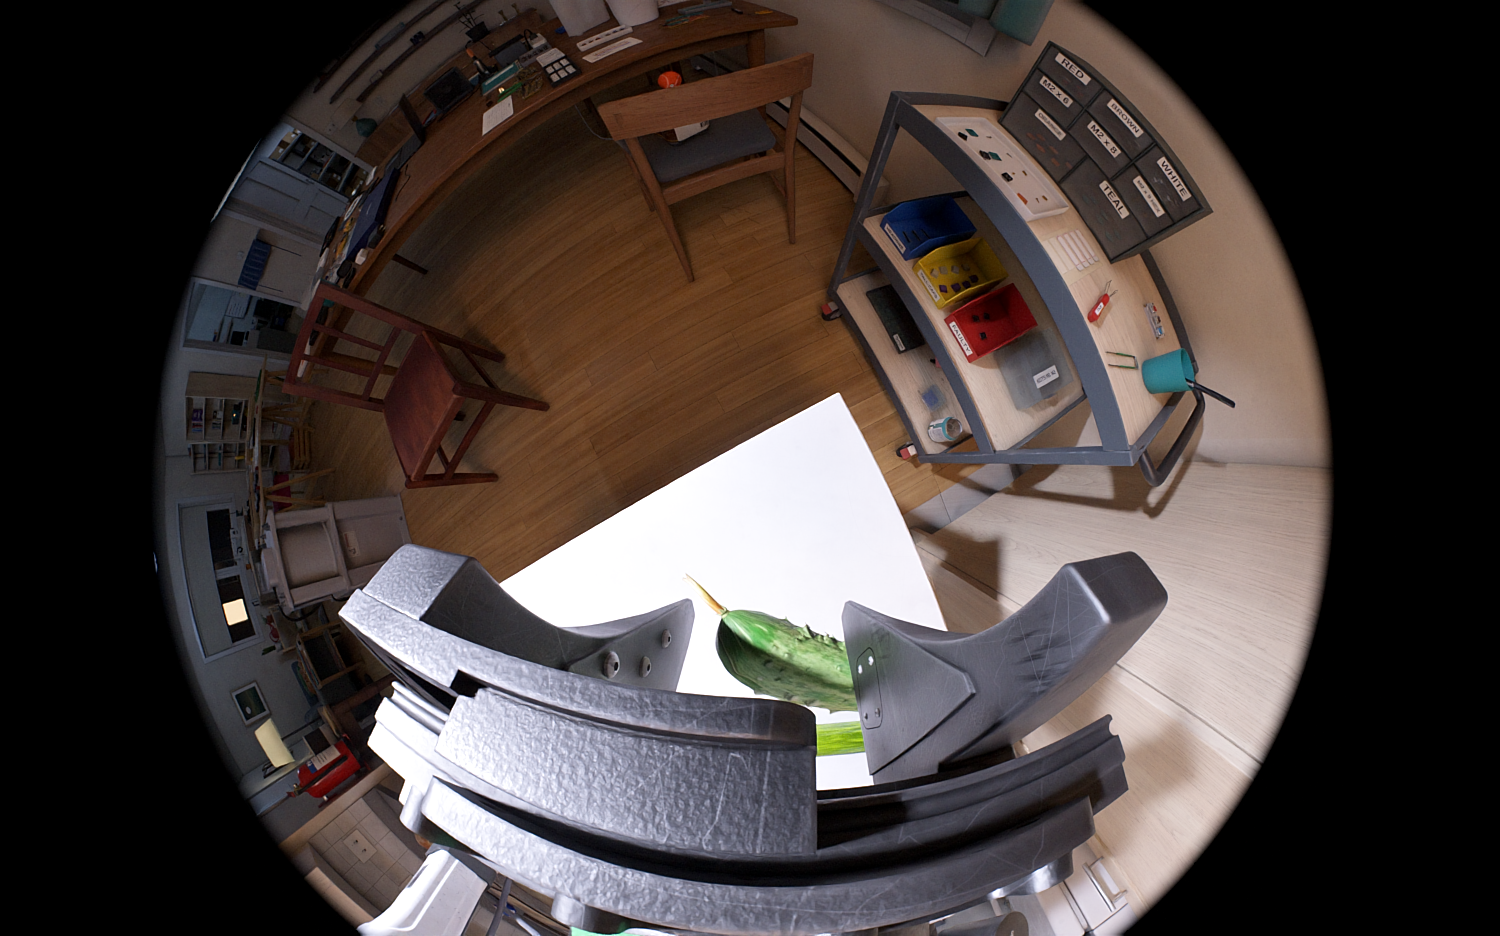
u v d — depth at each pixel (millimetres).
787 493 280
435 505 1232
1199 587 146
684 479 285
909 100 241
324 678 1037
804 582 283
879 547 276
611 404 1136
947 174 590
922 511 1079
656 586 292
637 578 293
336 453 1328
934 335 570
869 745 84
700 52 403
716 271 1084
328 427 1336
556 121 1080
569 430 1153
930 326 566
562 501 1170
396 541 1205
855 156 828
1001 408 583
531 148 1101
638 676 80
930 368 903
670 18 306
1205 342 165
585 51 331
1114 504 442
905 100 231
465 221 1152
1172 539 245
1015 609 442
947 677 50
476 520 1211
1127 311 243
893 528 275
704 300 1093
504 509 1194
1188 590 164
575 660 54
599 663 61
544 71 326
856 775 291
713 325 1096
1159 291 222
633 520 290
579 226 1109
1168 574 216
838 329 1066
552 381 1149
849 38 360
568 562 298
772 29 476
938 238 503
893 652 78
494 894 368
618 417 1137
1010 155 239
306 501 1008
